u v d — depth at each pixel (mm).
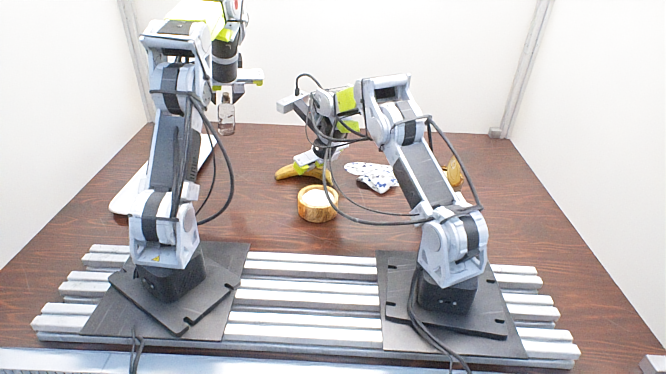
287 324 609
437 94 1195
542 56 1062
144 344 611
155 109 1247
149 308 603
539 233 864
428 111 1226
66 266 742
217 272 667
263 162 1073
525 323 650
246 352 608
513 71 1148
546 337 602
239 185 979
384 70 1161
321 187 915
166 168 592
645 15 713
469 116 1230
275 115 1254
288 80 1189
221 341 574
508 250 816
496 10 1061
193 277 631
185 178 589
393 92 686
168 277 586
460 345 577
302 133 1224
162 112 611
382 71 1163
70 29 884
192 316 593
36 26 788
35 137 797
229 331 591
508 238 846
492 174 1059
